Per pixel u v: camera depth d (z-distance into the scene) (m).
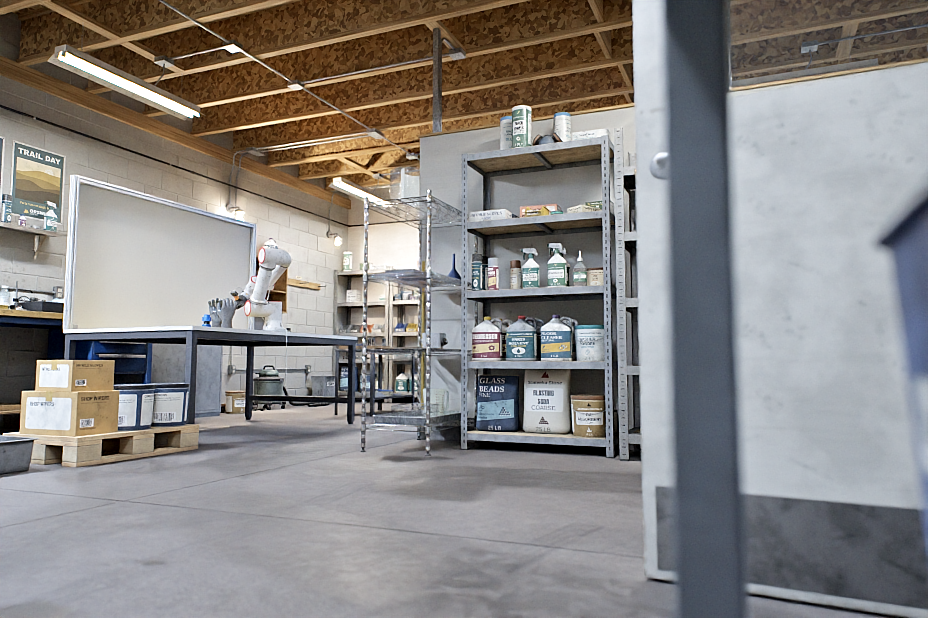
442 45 5.440
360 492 2.708
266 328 5.029
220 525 2.154
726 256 0.519
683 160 0.537
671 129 0.543
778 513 1.485
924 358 0.371
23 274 5.552
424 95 6.140
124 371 5.648
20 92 5.581
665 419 1.612
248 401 6.343
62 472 3.228
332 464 3.471
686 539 0.514
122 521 2.214
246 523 2.180
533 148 4.061
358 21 5.038
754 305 1.540
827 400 1.458
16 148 5.529
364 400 3.987
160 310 5.537
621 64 5.506
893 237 0.408
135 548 1.888
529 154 4.206
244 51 5.272
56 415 3.496
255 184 8.147
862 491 1.417
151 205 5.495
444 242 4.710
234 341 6.195
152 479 3.022
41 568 1.709
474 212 4.217
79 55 4.773
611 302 3.824
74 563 1.750
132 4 5.114
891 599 1.380
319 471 3.242
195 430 4.100
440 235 4.726
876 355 1.423
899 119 1.437
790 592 1.464
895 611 1.376
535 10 5.147
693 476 0.516
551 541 1.961
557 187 4.419
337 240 9.386
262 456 3.775
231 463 3.508
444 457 3.739
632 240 3.900
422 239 4.780
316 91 6.652
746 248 1.557
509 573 1.659
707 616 0.505
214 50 5.578
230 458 3.696
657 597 1.494
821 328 1.474
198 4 4.850
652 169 1.668
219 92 6.334
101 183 5.051
